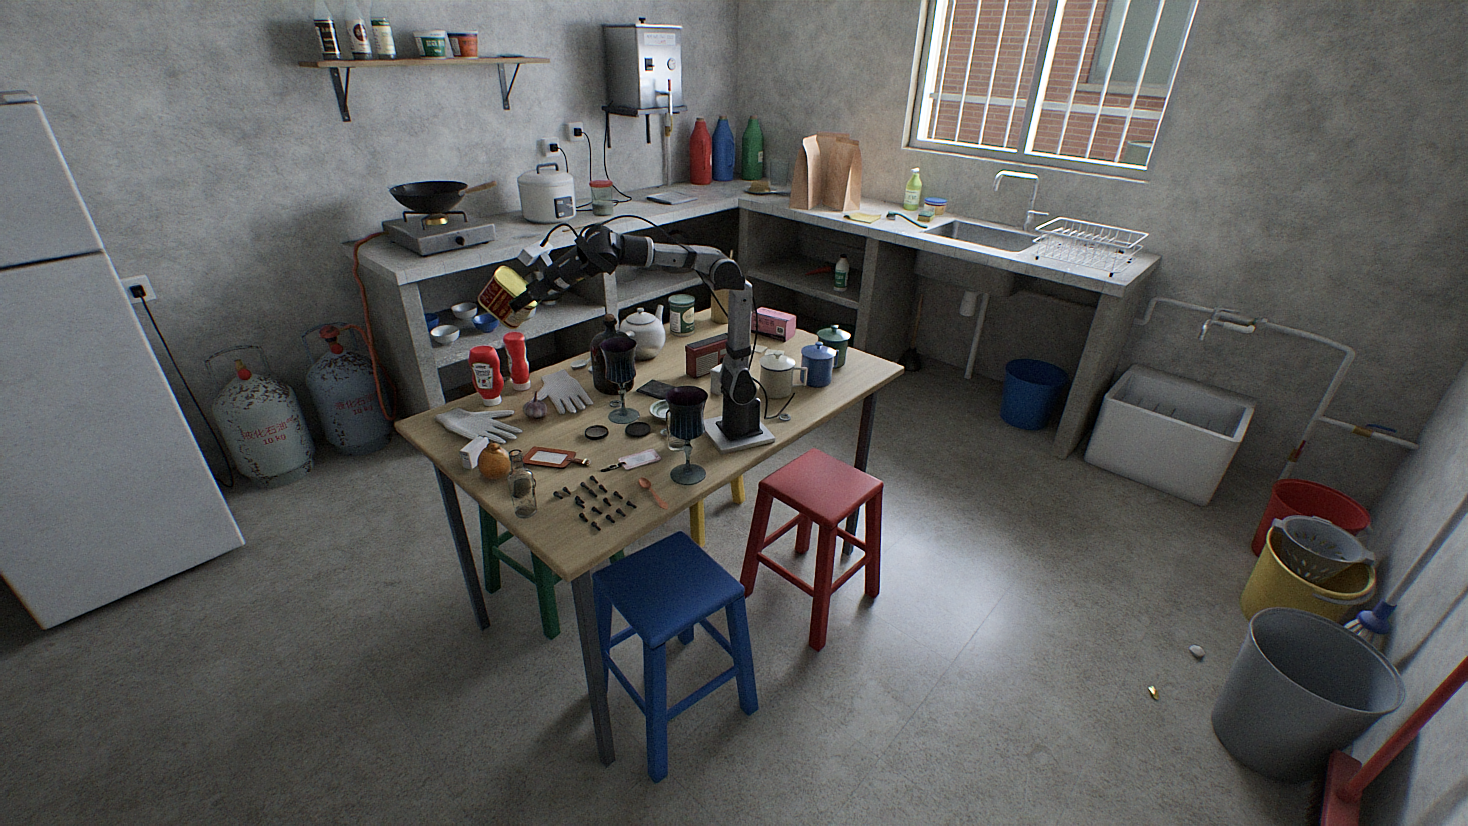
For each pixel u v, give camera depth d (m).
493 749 1.616
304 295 2.611
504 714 1.702
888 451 2.843
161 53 2.032
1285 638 1.655
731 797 1.527
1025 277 2.858
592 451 1.484
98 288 1.663
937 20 3.092
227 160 2.264
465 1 2.647
